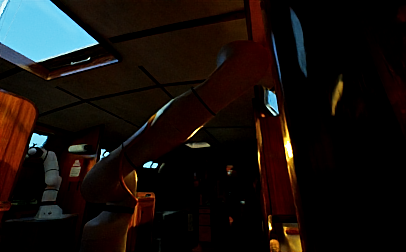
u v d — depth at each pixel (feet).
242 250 10.699
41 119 6.980
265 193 4.668
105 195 1.273
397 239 0.213
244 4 2.744
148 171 14.472
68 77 4.941
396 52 0.302
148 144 1.232
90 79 5.050
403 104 0.276
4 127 4.044
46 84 5.215
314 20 0.338
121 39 3.698
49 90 5.479
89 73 4.795
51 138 7.750
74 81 5.124
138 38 3.664
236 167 22.435
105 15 3.200
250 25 2.997
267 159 3.035
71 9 3.115
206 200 17.182
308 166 0.265
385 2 0.335
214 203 13.953
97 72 4.762
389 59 0.302
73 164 7.621
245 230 15.903
